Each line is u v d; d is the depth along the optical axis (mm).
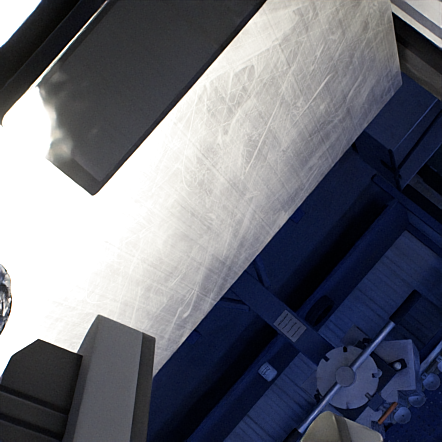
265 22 769
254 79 824
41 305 798
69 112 602
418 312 5434
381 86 1112
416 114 3674
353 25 919
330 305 5019
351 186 4672
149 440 4963
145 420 85
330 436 104
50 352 93
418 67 1107
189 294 1077
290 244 4522
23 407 84
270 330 5416
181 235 935
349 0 872
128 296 936
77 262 795
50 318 830
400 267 5494
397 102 3697
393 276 5496
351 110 1085
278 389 5524
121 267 873
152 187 809
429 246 5396
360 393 2602
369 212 5345
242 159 925
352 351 2624
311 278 5335
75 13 557
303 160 1071
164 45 637
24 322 795
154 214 850
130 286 922
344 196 4697
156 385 4374
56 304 819
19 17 534
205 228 974
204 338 4465
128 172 756
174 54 654
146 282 948
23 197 661
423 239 5410
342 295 5351
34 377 89
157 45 630
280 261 4588
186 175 847
